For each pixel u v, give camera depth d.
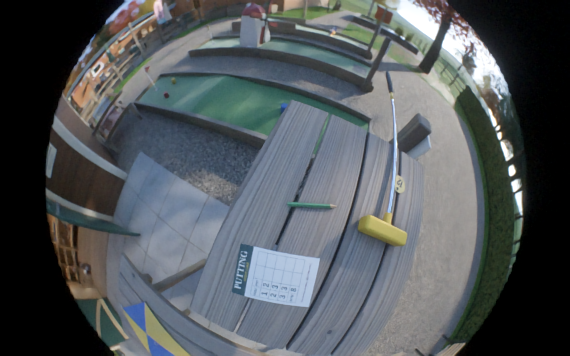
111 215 0.988
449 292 0.833
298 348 0.163
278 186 0.258
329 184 0.264
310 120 0.306
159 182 1.208
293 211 0.248
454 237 1.120
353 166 0.277
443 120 1.881
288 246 0.229
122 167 1.234
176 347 0.218
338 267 0.219
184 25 3.105
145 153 1.308
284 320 0.186
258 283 0.206
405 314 0.851
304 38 2.329
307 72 1.793
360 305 0.194
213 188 1.224
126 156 1.287
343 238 0.238
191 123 1.411
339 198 0.256
